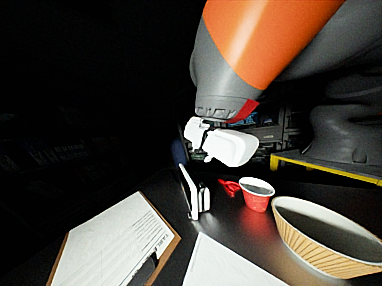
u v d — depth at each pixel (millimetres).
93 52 1143
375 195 234
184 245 188
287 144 830
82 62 1255
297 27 66
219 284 135
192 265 158
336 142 391
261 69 84
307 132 770
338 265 107
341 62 133
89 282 154
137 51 1214
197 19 961
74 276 164
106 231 240
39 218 686
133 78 1731
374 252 107
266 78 93
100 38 1004
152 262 164
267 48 73
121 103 2226
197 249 178
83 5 754
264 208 226
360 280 122
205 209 248
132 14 851
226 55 83
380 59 182
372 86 238
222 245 179
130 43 1102
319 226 161
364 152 347
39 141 678
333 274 120
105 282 152
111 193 1114
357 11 96
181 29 1032
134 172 1617
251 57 78
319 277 129
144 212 284
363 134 342
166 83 1961
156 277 151
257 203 221
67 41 987
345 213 203
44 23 824
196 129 210
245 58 79
